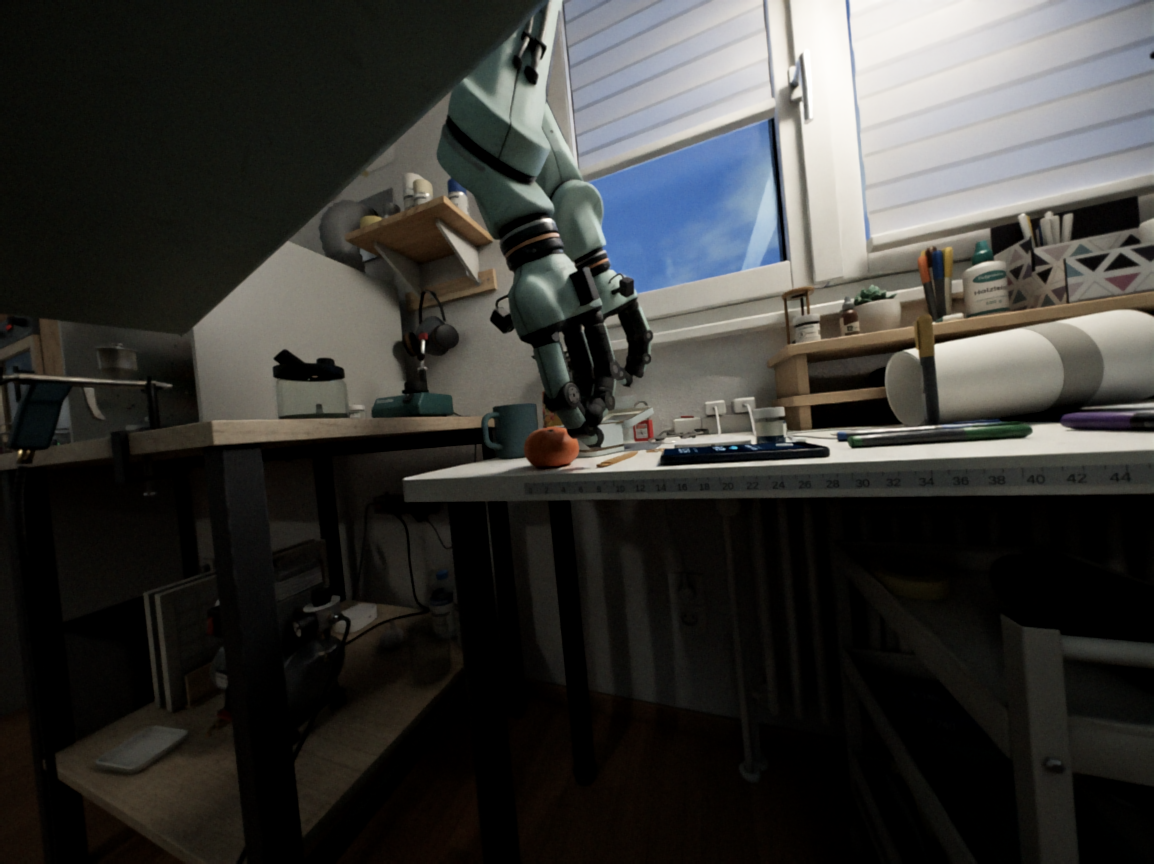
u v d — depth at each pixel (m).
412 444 1.025
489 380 1.010
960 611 0.436
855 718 0.597
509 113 0.275
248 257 0.228
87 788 0.576
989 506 0.527
